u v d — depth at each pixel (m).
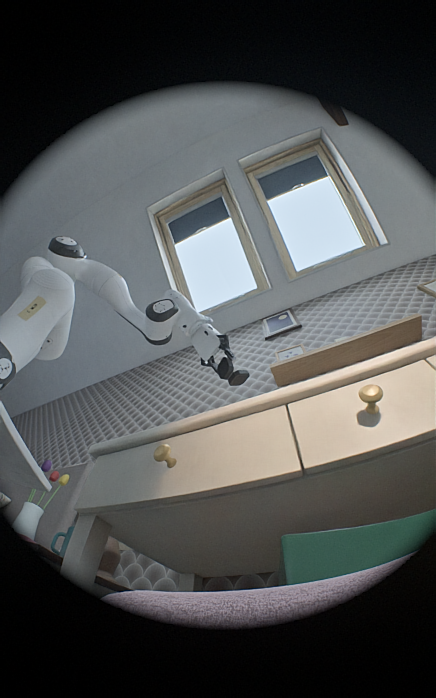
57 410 2.074
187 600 0.070
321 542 0.119
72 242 0.735
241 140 1.871
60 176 2.095
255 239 1.840
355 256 1.652
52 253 0.711
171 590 0.587
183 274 2.151
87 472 1.090
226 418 0.419
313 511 0.347
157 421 1.300
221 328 1.905
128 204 2.143
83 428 1.587
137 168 2.093
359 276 1.650
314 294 1.730
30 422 2.137
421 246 1.534
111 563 0.597
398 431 0.274
